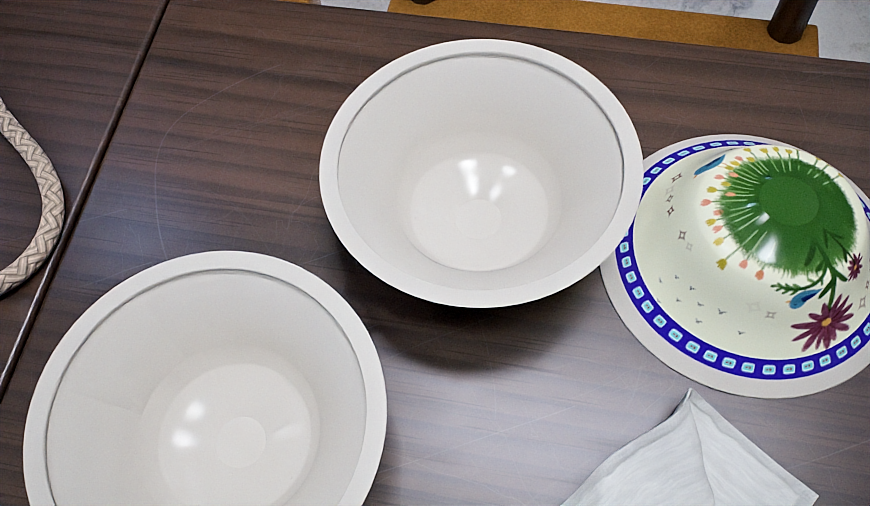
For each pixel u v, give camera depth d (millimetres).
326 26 417
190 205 374
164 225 370
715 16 759
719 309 313
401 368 334
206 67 410
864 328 321
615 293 340
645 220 341
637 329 333
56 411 286
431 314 344
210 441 321
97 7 432
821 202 302
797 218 299
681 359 325
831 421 315
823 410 317
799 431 314
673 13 763
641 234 339
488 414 323
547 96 342
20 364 343
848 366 320
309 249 360
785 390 318
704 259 310
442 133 358
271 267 300
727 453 310
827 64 390
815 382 319
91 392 294
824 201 303
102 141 393
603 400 323
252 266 301
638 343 333
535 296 289
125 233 369
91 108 402
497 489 310
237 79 405
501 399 326
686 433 291
